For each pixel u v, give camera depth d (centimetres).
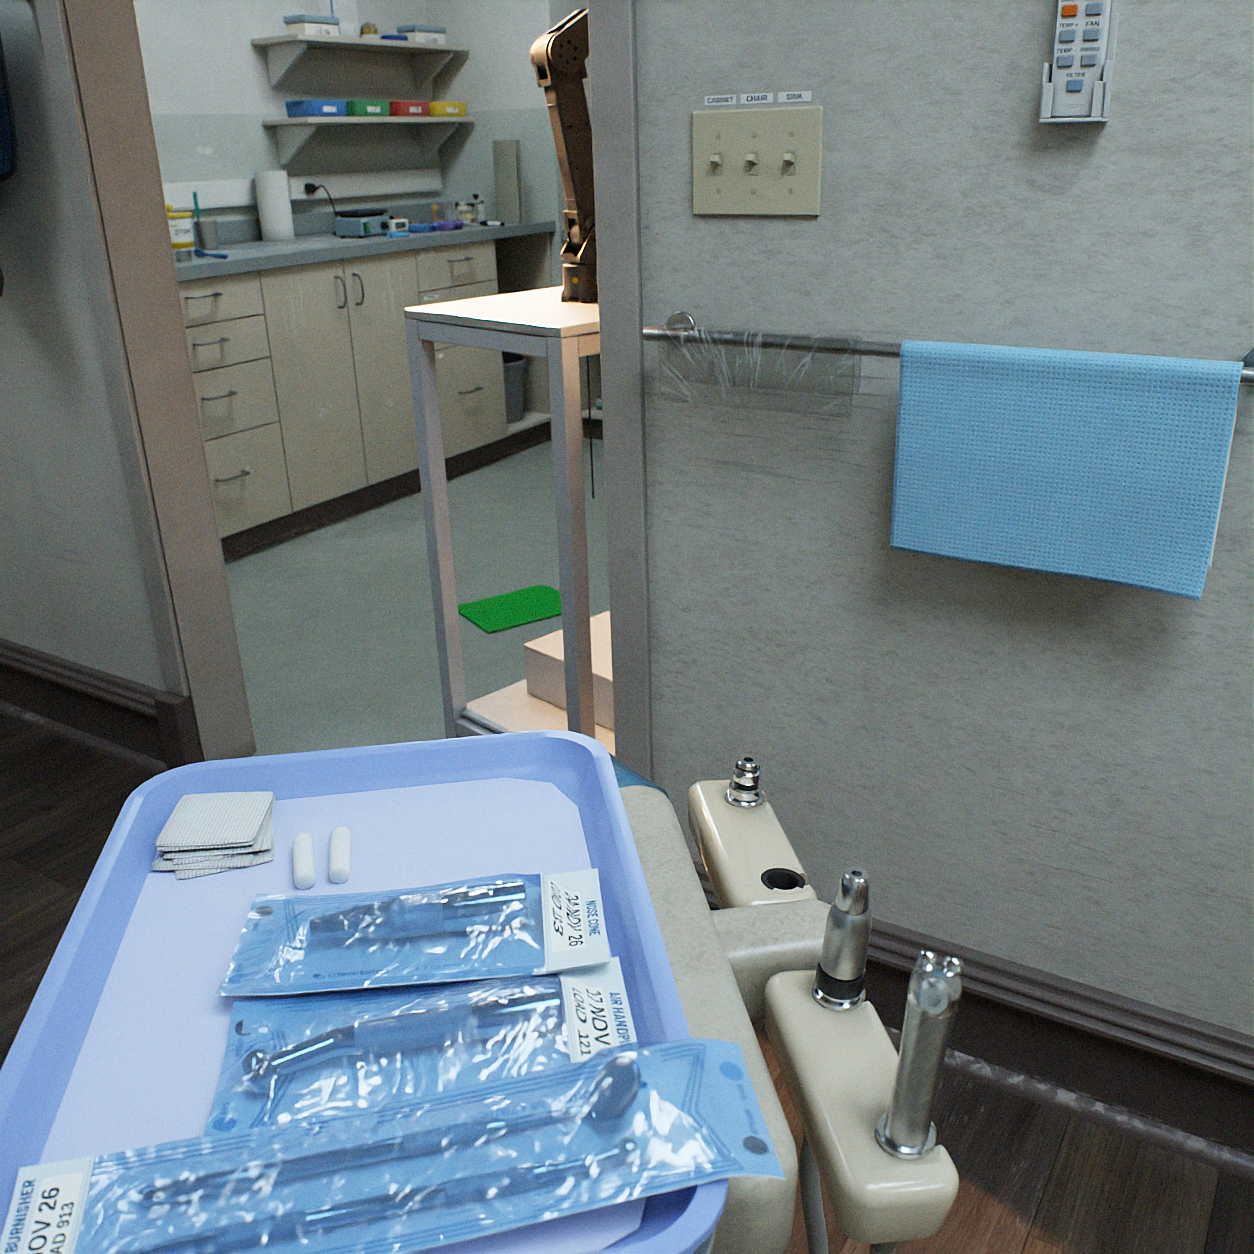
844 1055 49.2
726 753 163.5
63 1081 43.0
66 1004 45.5
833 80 124.2
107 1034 45.5
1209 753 127.7
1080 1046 147.0
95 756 247.1
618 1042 44.1
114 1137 40.6
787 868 62.5
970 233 122.2
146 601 226.7
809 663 151.2
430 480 194.9
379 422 401.7
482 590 333.2
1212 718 126.2
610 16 133.5
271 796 60.2
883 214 126.4
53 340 213.9
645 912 49.2
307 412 373.0
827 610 147.1
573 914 51.4
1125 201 113.4
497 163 454.7
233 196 397.3
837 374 135.6
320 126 427.4
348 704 267.0
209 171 390.7
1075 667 132.5
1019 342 123.4
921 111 120.6
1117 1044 144.0
